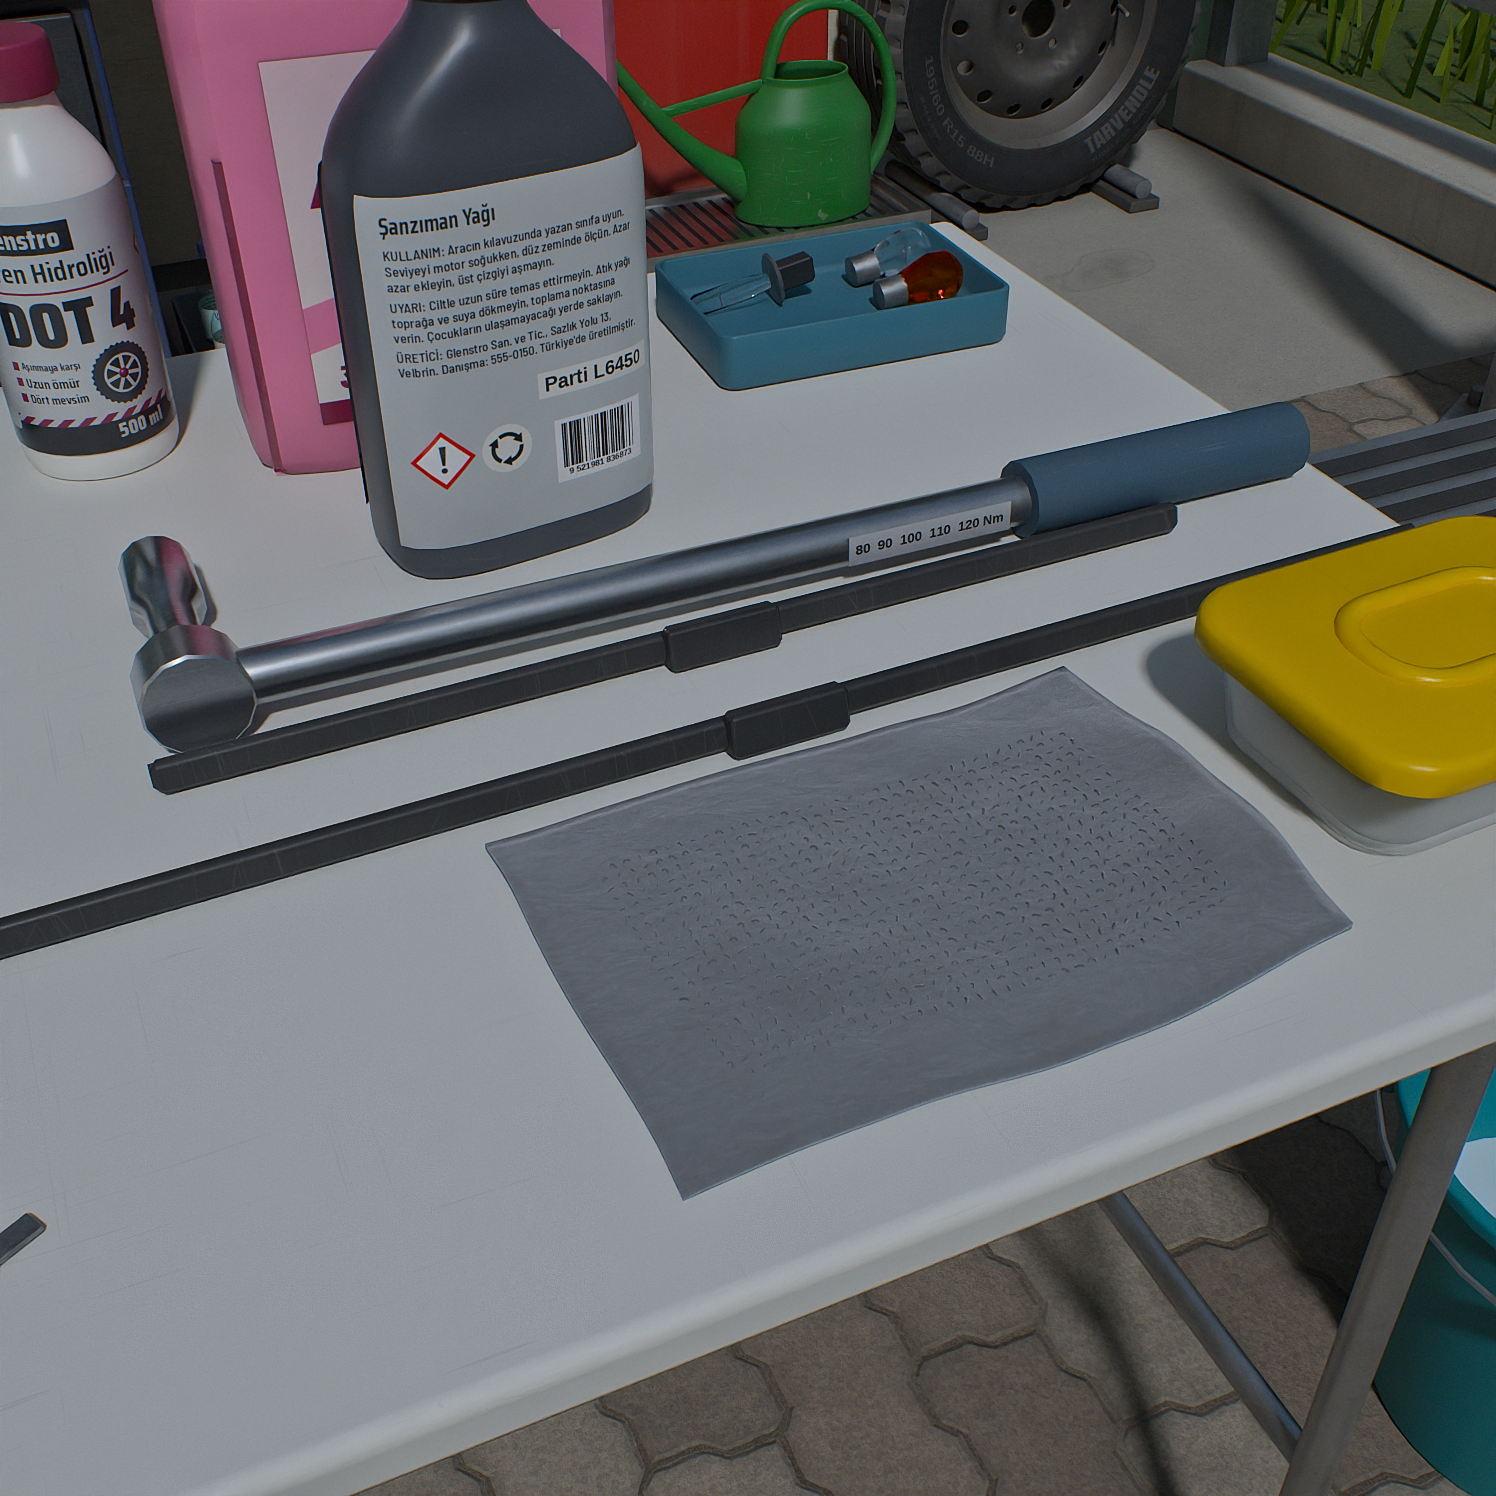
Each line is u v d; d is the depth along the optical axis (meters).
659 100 2.479
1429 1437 1.082
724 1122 0.435
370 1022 0.468
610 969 0.480
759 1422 1.126
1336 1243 1.234
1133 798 0.539
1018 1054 0.452
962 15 2.691
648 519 0.687
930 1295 1.202
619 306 0.620
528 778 0.534
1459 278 2.656
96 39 1.824
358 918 0.501
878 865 0.515
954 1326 1.182
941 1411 1.131
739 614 0.600
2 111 0.636
